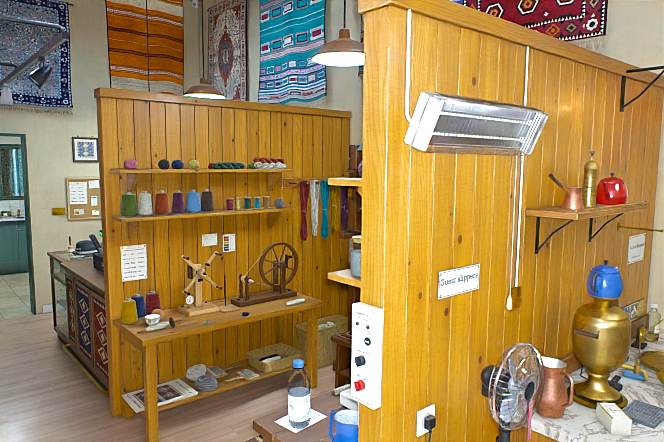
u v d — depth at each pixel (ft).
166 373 12.533
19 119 18.748
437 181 5.178
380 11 4.595
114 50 20.546
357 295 14.534
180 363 12.754
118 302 11.616
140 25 21.102
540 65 6.303
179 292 12.566
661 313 9.539
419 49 4.821
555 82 6.589
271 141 13.919
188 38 22.673
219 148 12.921
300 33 17.035
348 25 15.506
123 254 11.590
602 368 6.446
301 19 16.953
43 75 9.971
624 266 8.751
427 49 4.895
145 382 10.470
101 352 12.763
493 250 5.981
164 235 12.184
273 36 18.268
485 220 5.813
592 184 6.775
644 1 9.403
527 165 6.321
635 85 8.350
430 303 5.288
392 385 5.008
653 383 7.245
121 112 11.282
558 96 6.674
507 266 6.221
